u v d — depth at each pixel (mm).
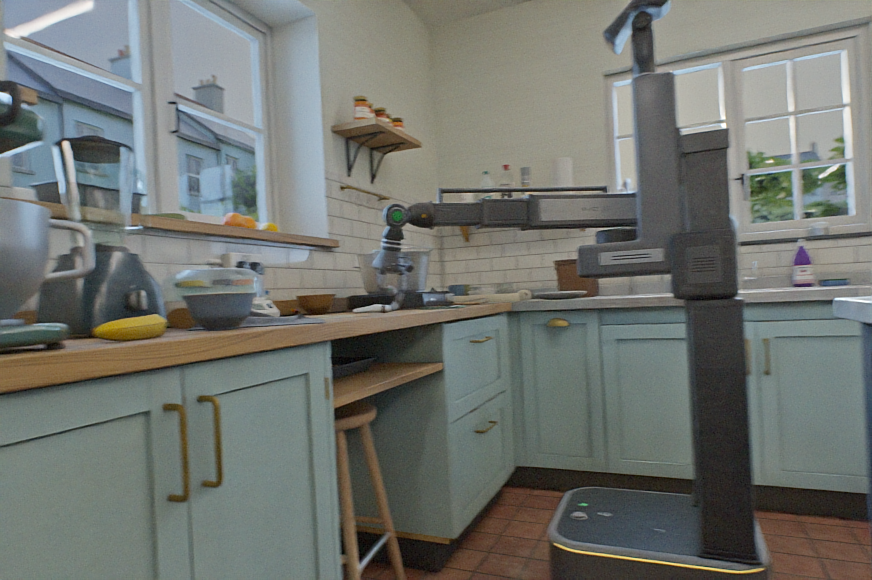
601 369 2469
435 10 3216
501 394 2419
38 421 684
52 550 698
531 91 3169
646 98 1444
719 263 1361
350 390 1381
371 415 1618
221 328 1081
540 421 2593
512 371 2636
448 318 1858
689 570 1396
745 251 2748
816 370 2146
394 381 1543
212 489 928
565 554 1526
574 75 3069
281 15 2317
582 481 2579
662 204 1433
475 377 2148
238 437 997
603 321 2479
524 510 2399
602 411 2469
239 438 999
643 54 1464
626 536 1540
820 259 2622
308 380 1184
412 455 1916
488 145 3280
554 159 2976
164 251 1578
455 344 1974
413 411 1911
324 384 1232
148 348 808
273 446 1081
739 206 2831
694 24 2821
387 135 2472
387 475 1958
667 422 2368
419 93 3243
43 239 755
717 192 1388
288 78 2382
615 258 1470
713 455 1393
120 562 781
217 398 957
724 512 1386
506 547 2060
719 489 1390
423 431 1897
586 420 2506
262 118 2338
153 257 1544
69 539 718
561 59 3097
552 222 1586
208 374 932
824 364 2135
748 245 2742
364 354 1987
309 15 2329
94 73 1663
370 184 2668
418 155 3189
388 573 1910
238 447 996
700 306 1397
